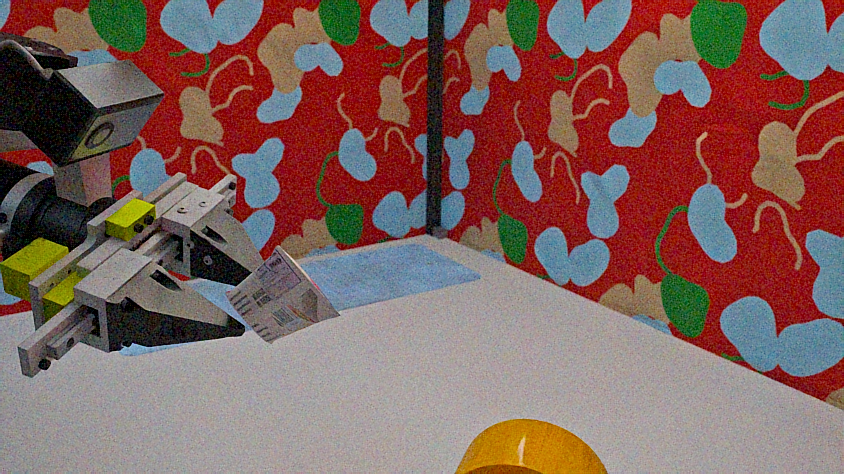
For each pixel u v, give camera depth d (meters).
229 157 1.117
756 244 0.839
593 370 0.867
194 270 0.489
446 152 1.297
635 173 0.963
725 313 0.887
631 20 0.929
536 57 1.077
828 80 0.744
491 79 1.166
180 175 0.516
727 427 0.753
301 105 1.160
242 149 1.125
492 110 1.177
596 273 1.049
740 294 0.866
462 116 1.243
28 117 0.422
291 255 1.217
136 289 0.422
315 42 1.146
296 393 0.811
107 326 0.417
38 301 0.411
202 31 1.049
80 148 0.428
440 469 0.683
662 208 0.937
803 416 0.774
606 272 1.033
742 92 0.822
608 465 0.691
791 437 0.737
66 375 0.846
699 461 0.698
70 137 0.418
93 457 0.696
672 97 0.898
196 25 1.042
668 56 0.893
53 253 0.423
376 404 0.791
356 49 1.187
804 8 0.752
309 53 1.145
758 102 0.809
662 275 0.955
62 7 0.946
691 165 0.892
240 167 1.131
